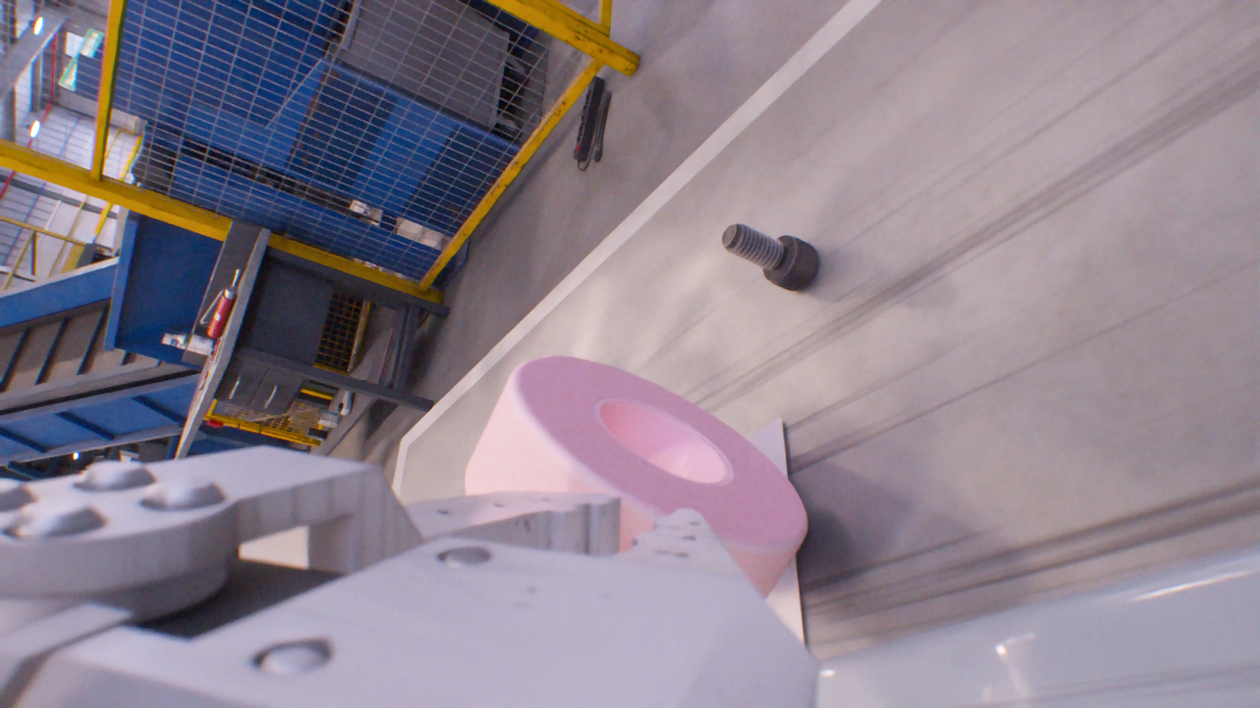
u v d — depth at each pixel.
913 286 0.174
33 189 24.947
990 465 0.145
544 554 0.068
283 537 0.085
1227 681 0.104
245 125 3.148
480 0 3.952
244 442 5.967
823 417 0.185
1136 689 0.113
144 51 3.541
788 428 0.194
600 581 0.062
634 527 0.140
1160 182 0.133
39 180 25.206
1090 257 0.140
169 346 4.808
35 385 5.557
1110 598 0.120
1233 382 0.115
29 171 3.316
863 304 0.185
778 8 2.131
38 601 0.055
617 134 2.817
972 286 0.160
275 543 0.085
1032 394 0.142
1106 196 0.141
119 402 5.698
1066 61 0.157
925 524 0.153
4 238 23.957
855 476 0.172
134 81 3.260
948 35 0.188
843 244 0.198
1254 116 0.123
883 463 0.166
